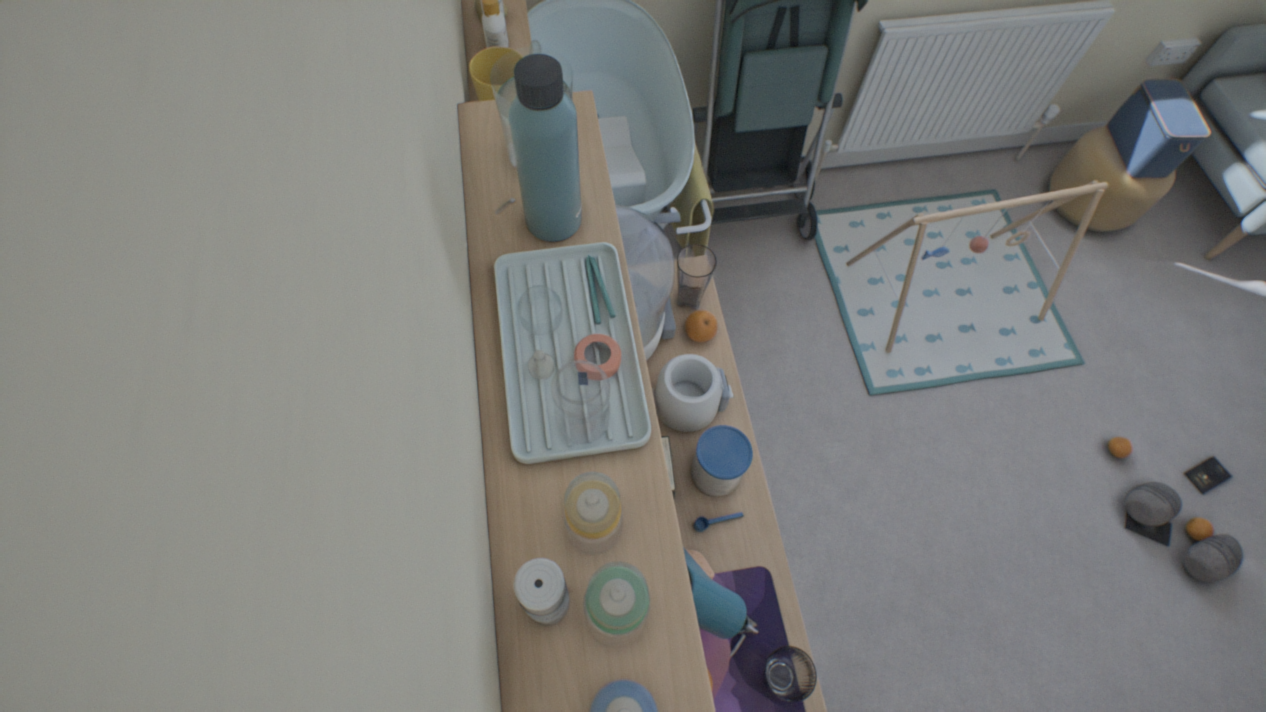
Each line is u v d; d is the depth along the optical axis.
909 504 2.280
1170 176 2.585
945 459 2.355
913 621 2.114
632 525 0.831
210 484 0.211
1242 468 2.366
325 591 0.292
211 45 0.253
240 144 0.267
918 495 2.295
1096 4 2.354
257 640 0.228
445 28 1.125
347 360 0.365
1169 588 2.177
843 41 2.084
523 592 0.673
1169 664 2.076
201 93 0.240
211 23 0.255
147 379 0.186
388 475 0.416
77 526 0.153
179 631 0.186
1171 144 2.402
